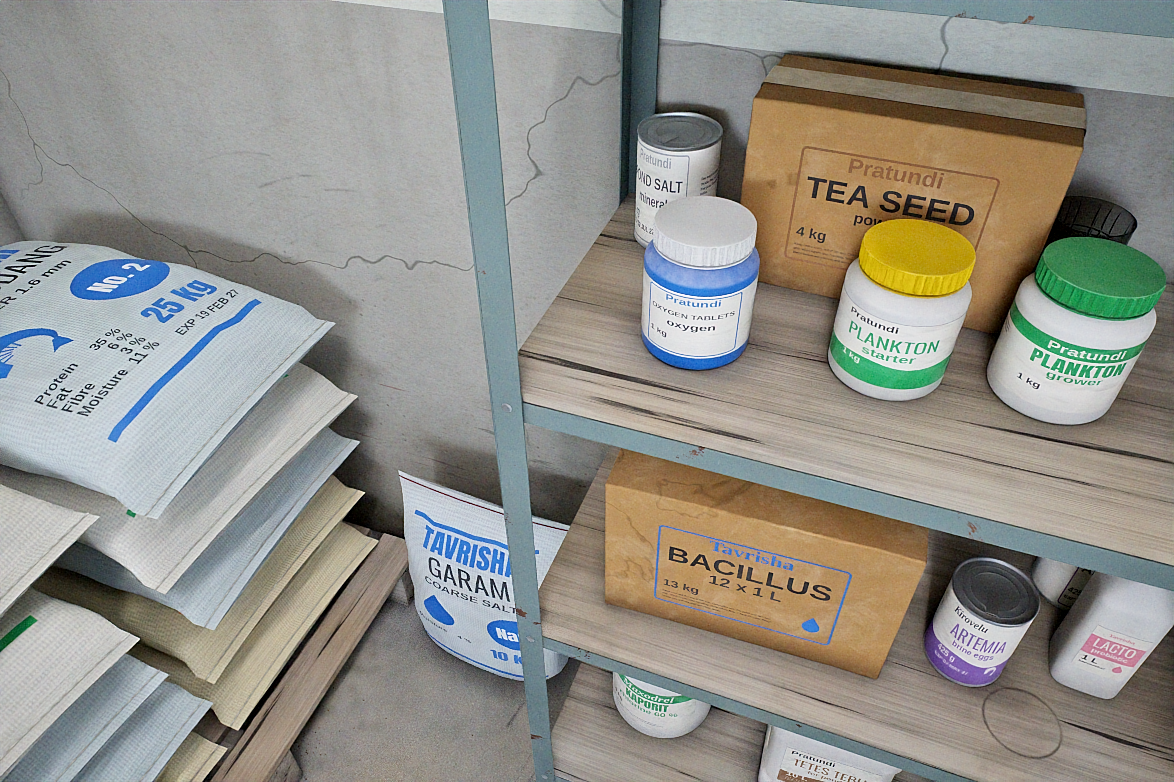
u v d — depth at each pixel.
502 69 1.073
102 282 1.267
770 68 0.951
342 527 1.693
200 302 1.252
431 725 1.584
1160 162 0.868
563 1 0.988
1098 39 0.820
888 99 0.808
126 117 1.375
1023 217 0.784
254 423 1.299
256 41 1.184
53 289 1.255
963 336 0.870
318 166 1.291
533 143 1.126
